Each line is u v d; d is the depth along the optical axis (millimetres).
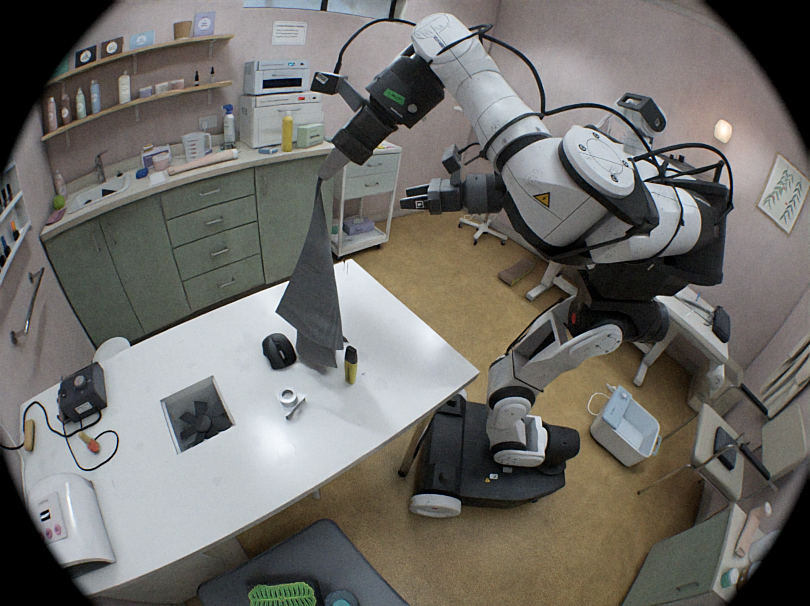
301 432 599
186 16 869
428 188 639
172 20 832
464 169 3209
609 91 1789
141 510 382
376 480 1249
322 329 591
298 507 1095
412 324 881
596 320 689
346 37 1570
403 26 1729
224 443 540
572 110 2103
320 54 1560
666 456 1454
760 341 1471
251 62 1217
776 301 1293
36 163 621
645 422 1509
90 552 235
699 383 1757
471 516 1177
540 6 1751
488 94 276
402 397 705
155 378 598
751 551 445
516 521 1169
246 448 546
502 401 881
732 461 892
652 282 537
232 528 424
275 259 1826
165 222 1214
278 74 1311
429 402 706
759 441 981
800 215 937
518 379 860
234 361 689
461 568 999
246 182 1401
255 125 1380
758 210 1244
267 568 584
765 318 1403
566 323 860
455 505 1049
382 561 990
